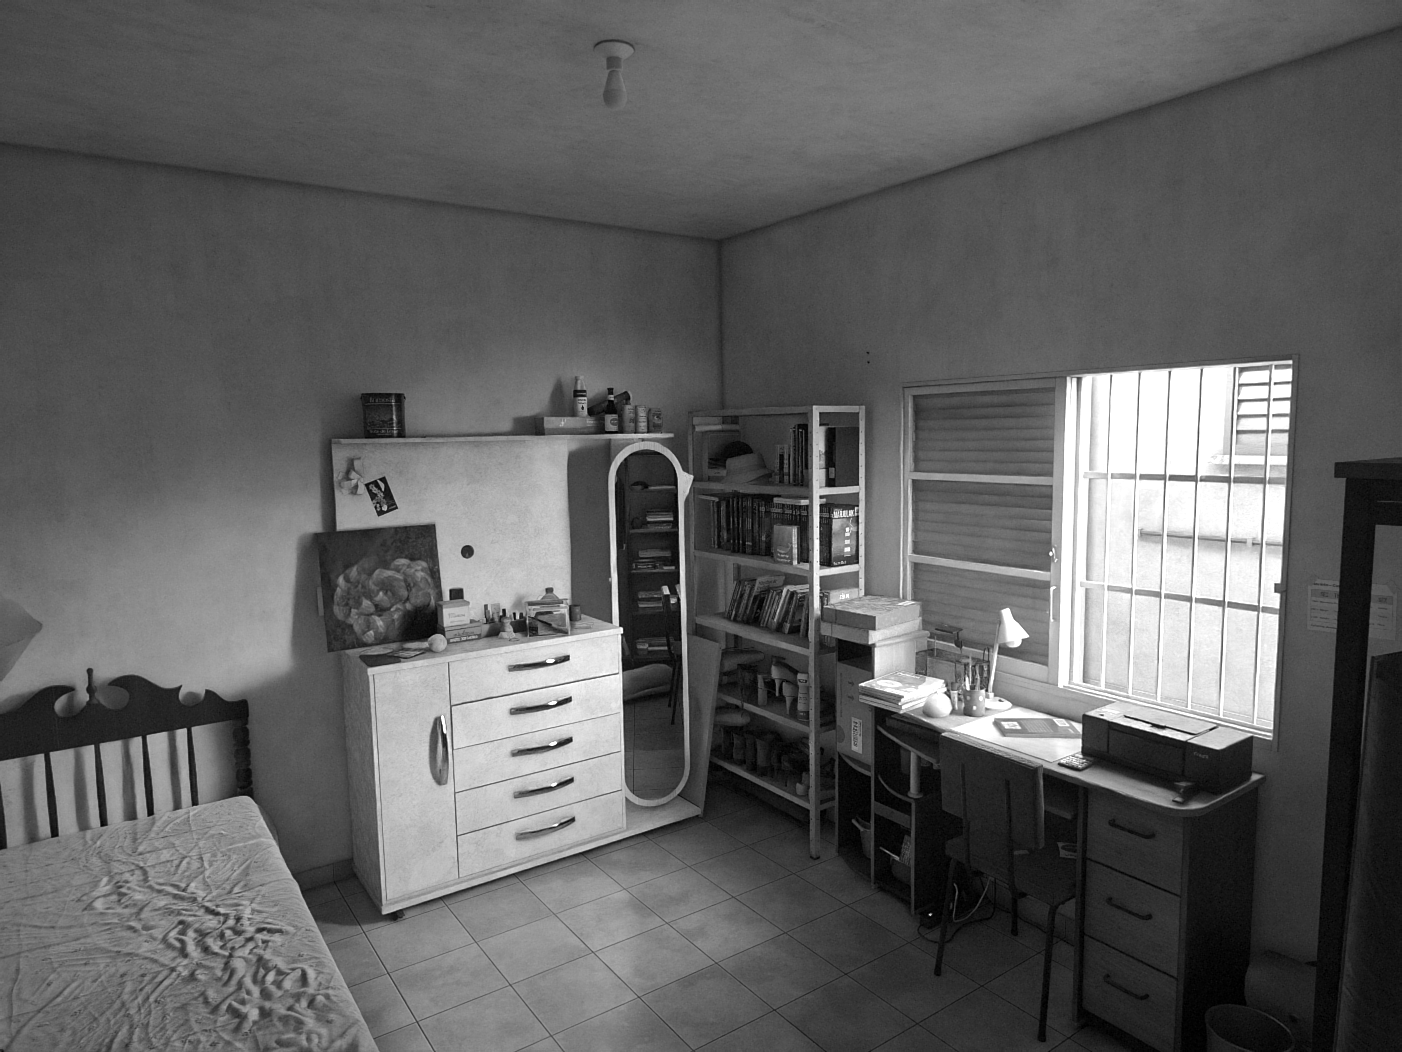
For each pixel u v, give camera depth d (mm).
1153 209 2820
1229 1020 2494
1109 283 2957
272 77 2469
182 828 3165
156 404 3281
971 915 3430
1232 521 4422
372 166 3294
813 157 3276
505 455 4026
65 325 3107
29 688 3127
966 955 3171
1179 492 4624
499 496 4024
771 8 2116
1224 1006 2491
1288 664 2600
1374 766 1004
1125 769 2710
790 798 4000
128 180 3179
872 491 3911
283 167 3288
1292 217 2505
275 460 3526
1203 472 4518
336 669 3723
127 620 3280
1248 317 2618
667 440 4584
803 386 4227
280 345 3505
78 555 3179
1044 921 3341
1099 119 2922
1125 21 2216
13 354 3030
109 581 3239
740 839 4103
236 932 2484
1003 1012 2859
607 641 3914
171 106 2671
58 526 3139
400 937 3346
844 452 3808
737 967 3123
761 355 4465
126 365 3218
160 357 3276
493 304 3993
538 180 3512
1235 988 2690
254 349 3453
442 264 3847
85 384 3152
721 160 3294
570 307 4212
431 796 3505
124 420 3227
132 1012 2147
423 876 3511
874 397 3859
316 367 3587
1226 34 2300
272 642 3572
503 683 3644
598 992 2996
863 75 2526
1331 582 2494
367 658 3450
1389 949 1004
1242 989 2719
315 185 3529
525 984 3047
